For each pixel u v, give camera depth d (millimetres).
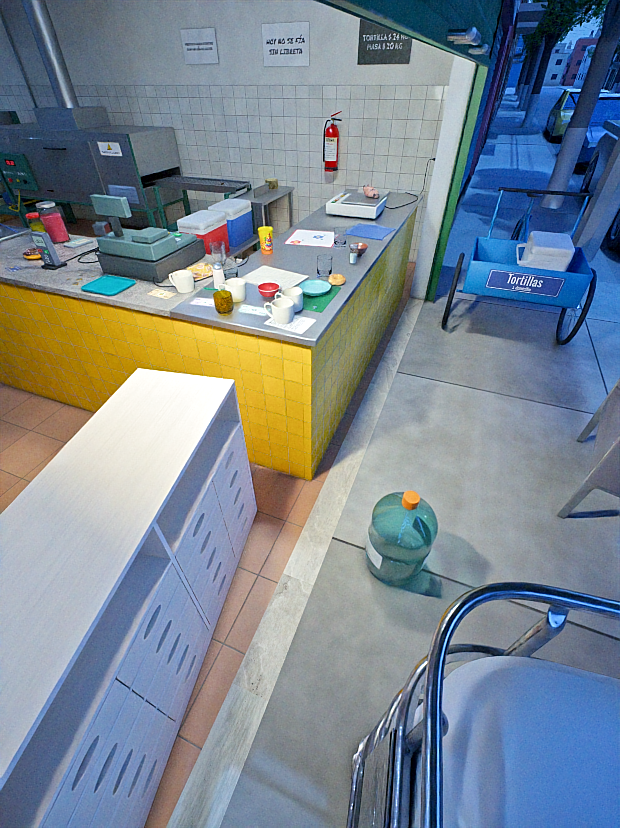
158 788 1178
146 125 4666
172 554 1065
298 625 1527
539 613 1557
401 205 2907
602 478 1639
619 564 1711
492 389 2674
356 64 3572
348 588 1637
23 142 4374
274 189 4301
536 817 351
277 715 1312
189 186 4198
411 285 4017
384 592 1623
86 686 842
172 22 3903
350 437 2324
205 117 4355
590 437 2314
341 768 1210
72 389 2412
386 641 1482
